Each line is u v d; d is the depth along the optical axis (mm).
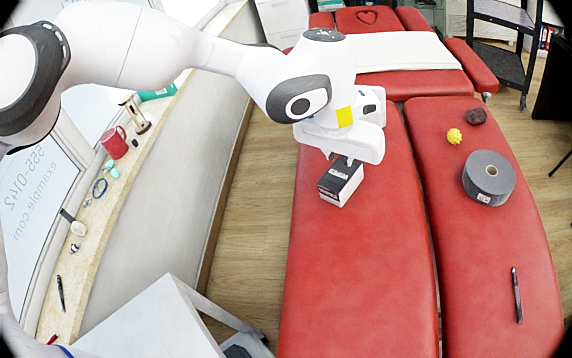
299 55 404
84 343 501
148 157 1033
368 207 687
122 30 239
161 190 1105
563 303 756
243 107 2057
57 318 565
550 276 423
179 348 474
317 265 627
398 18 1440
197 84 1418
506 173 576
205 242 1407
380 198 696
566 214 1014
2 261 188
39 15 584
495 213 574
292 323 557
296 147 1833
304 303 578
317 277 609
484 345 402
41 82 164
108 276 765
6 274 196
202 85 1471
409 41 1149
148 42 262
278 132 1969
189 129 1339
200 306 690
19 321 498
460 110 825
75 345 498
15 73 136
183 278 1188
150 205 1028
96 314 677
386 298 537
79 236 752
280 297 1243
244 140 2002
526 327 381
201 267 1332
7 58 126
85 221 789
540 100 1343
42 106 182
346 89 458
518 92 1698
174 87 1157
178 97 1188
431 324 481
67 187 816
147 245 985
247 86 470
